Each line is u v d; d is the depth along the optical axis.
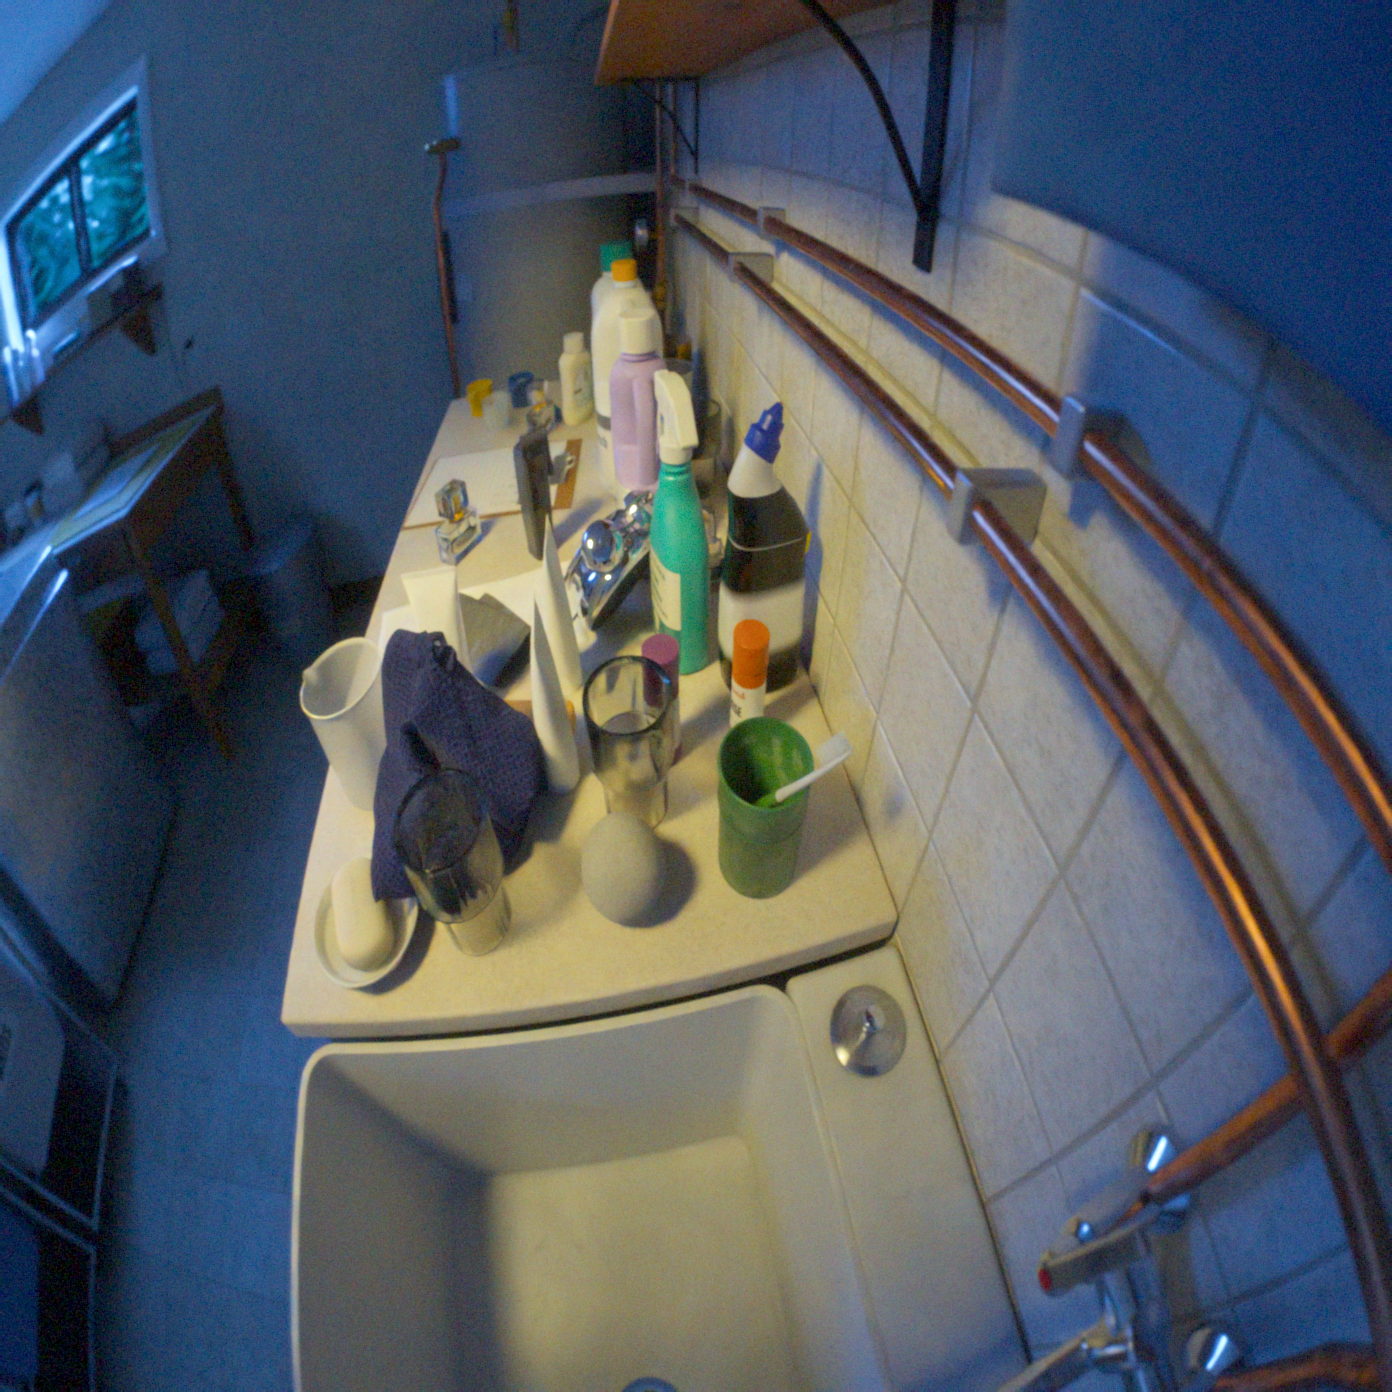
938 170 0.298
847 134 0.405
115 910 1.074
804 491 0.640
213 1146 0.902
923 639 0.420
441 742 0.464
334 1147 0.387
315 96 1.213
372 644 0.524
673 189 1.214
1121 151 0.102
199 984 1.165
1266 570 0.142
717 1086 0.558
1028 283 0.250
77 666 1.001
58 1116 0.643
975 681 0.357
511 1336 0.476
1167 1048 0.194
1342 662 0.110
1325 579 0.115
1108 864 0.243
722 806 0.466
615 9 0.364
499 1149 0.555
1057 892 0.284
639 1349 0.484
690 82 0.925
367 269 1.615
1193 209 0.086
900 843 0.487
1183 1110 0.178
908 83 0.306
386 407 1.905
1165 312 0.169
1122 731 0.179
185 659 1.445
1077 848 0.268
